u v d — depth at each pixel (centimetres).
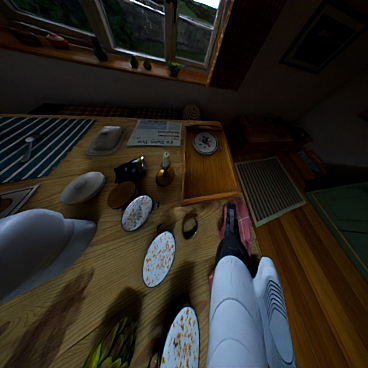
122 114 102.4
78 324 32.6
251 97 141.9
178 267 40.1
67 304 33.6
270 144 153.0
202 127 82.1
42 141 53.3
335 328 93.9
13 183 44.1
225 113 154.9
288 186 154.3
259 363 13.8
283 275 99.0
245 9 68.9
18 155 48.8
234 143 160.8
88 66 83.3
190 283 39.1
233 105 146.1
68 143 54.8
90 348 31.7
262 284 18.7
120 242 40.1
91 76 88.3
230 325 14.8
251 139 131.9
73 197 39.5
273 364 17.1
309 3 83.3
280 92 146.1
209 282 39.1
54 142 53.9
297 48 104.9
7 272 21.0
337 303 101.4
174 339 29.2
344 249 125.6
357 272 118.8
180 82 106.5
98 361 27.6
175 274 39.2
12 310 32.6
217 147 76.7
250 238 47.1
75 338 31.9
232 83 106.9
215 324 15.5
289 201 140.5
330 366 85.2
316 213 142.2
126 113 104.8
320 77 141.2
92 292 34.8
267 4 67.8
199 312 37.0
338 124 161.3
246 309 16.2
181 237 44.3
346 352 90.4
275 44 98.8
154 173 55.7
